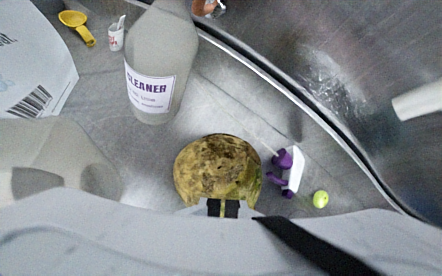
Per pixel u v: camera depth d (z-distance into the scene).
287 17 0.211
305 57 0.248
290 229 0.061
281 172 0.348
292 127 0.348
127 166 0.261
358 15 0.150
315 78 0.266
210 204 0.113
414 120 0.196
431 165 0.232
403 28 0.141
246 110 0.370
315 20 0.191
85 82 0.276
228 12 0.248
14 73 0.149
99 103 0.276
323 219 0.073
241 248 0.055
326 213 0.352
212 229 0.066
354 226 0.061
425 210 0.318
